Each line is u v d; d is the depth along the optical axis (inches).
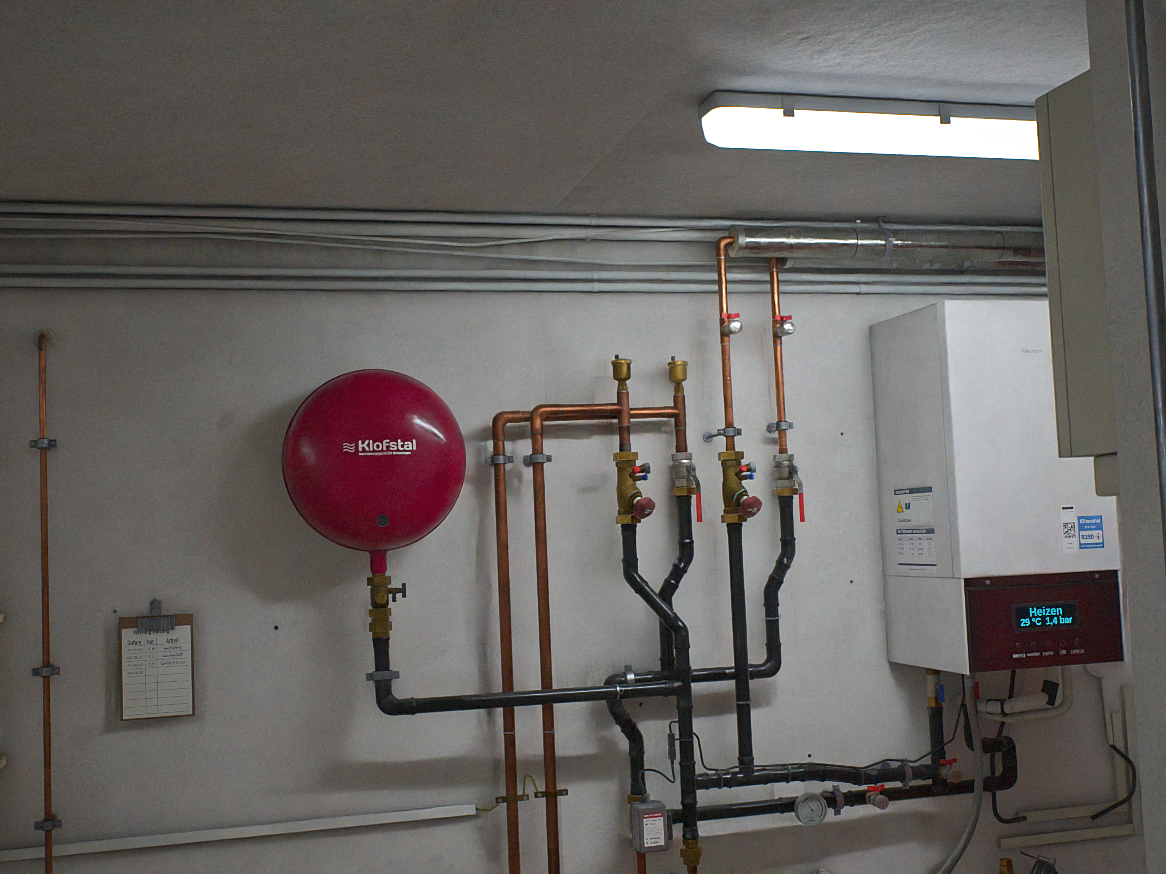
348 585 123.74
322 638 122.73
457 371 128.05
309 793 121.34
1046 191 51.67
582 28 80.97
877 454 138.48
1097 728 143.34
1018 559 124.99
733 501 126.99
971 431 124.80
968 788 135.13
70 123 94.74
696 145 106.61
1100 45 47.87
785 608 135.01
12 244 118.38
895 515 135.04
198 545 120.51
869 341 139.80
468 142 103.26
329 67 85.87
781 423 132.98
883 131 96.61
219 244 123.09
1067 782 141.89
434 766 124.49
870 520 138.25
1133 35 43.16
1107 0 47.45
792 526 132.40
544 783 127.09
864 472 138.50
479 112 96.16
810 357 137.89
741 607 126.61
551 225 131.63
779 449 133.21
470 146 104.33
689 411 133.97
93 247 120.16
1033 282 144.69
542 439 125.30
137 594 118.82
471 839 124.85
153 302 121.18
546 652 123.54
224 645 120.40
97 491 118.61
